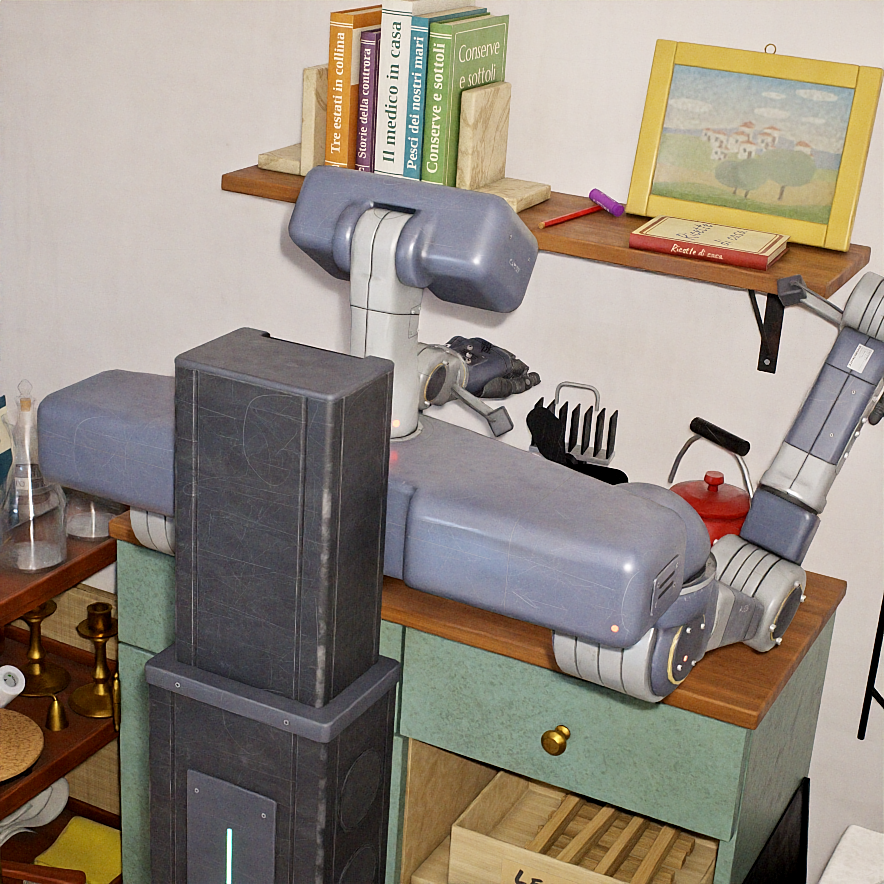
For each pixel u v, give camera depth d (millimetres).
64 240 2371
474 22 1844
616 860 1971
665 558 1165
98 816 2513
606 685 1313
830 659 2012
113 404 1332
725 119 1838
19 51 2304
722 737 1683
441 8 1872
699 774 1709
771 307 1906
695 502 1809
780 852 1955
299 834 1217
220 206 2226
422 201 1249
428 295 2118
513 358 1900
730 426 1980
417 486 1214
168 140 2233
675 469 1882
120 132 2266
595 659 1293
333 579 1162
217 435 1157
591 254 1776
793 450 1558
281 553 1163
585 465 1941
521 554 1165
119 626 2032
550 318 2047
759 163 1825
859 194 1784
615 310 2003
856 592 1970
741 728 1670
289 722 1185
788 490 1547
